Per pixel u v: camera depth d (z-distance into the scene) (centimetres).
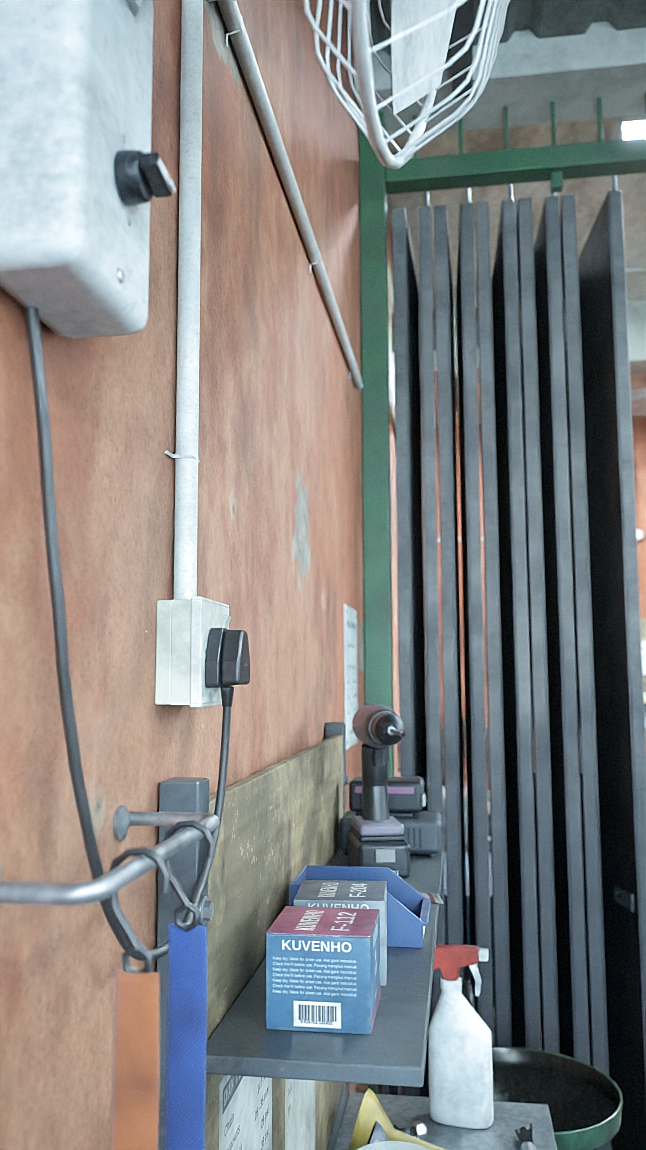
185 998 55.8
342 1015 70.9
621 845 228.9
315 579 150.8
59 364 54.4
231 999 77.9
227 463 94.0
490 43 55.4
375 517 227.5
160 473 72.6
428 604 228.9
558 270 233.4
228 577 93.4
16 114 43.9
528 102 236.2
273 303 120.2
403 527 232.0
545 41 225.2
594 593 255.8
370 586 225.8
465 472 235.0
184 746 77.3
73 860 54.8
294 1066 65.9
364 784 131.8
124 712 63.7
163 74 75.5
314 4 163.9
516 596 225.8
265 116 111.2
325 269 170.9
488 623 226.2
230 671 70.5
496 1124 140.7
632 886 218.7
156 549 71.2
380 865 123.9
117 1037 47.1
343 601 187.1
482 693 224.5
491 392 232.5
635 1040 217.8
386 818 130.5
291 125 137.0
